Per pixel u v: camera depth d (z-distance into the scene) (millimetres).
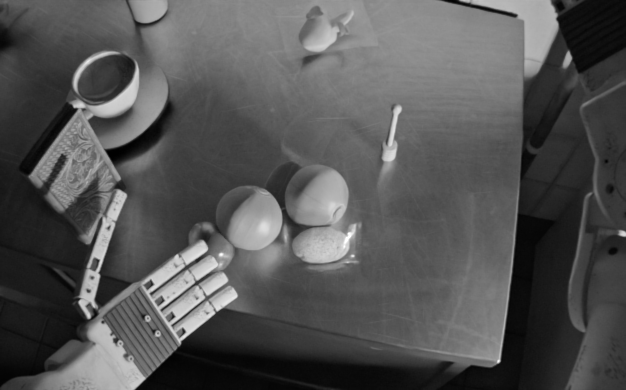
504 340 1510
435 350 674
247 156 790
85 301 539
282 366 1172
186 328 614
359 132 803
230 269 722
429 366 887
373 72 847
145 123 795
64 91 846
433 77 843
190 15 903
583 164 1232
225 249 690
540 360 1330
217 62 859
